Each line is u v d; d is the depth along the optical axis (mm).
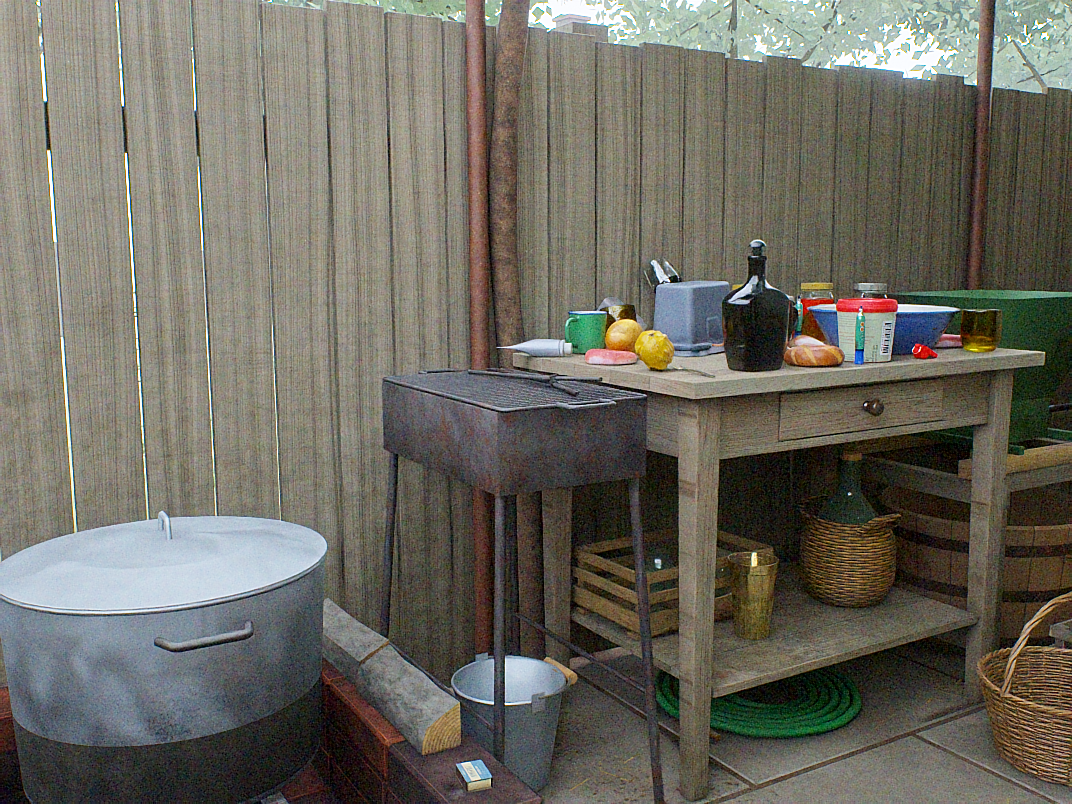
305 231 2009
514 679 2015
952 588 2482
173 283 1896
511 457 1594
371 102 2045
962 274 3005
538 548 2252
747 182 2556
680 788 1876
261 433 2012
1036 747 1904
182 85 1863
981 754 2022
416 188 2115
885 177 2798
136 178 1843
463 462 1688
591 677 2398
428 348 2171
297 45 1959
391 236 2109
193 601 1280
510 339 2204
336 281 2052
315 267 2027
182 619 1280
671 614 2099
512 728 1829
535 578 2252
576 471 1659
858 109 2717
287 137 1970
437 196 2140
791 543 2780
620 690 2326
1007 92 3011
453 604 2284
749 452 1832
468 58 2108
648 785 1912
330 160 2024
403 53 2067
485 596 2262
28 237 1767
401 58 2066
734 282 2572
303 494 2069
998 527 2202
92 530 1580
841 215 2731
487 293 2179
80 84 1780
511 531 2137
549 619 2233
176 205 1882
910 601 2302
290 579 1377
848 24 8664
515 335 2204
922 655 2515
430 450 1796
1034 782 1914
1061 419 3333
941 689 2319
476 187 2138
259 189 1955
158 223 1870
